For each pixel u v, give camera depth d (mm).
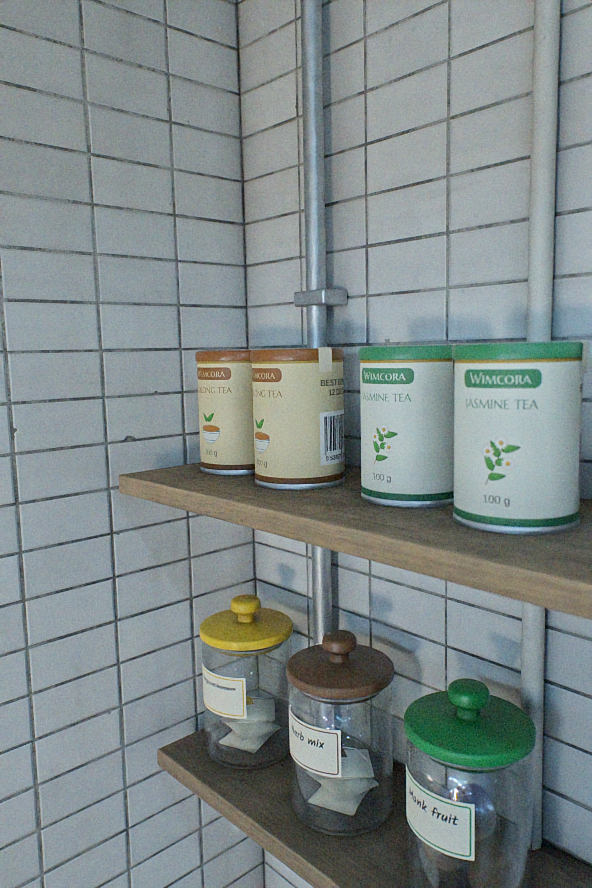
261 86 821
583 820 615
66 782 766
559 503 473
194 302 828
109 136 742
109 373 762
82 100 719
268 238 838
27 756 734
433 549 446
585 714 603
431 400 549
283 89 794
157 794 847
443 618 704
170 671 846
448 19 632
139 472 754
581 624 597
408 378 547
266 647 745
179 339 818
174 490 665
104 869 806
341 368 655
